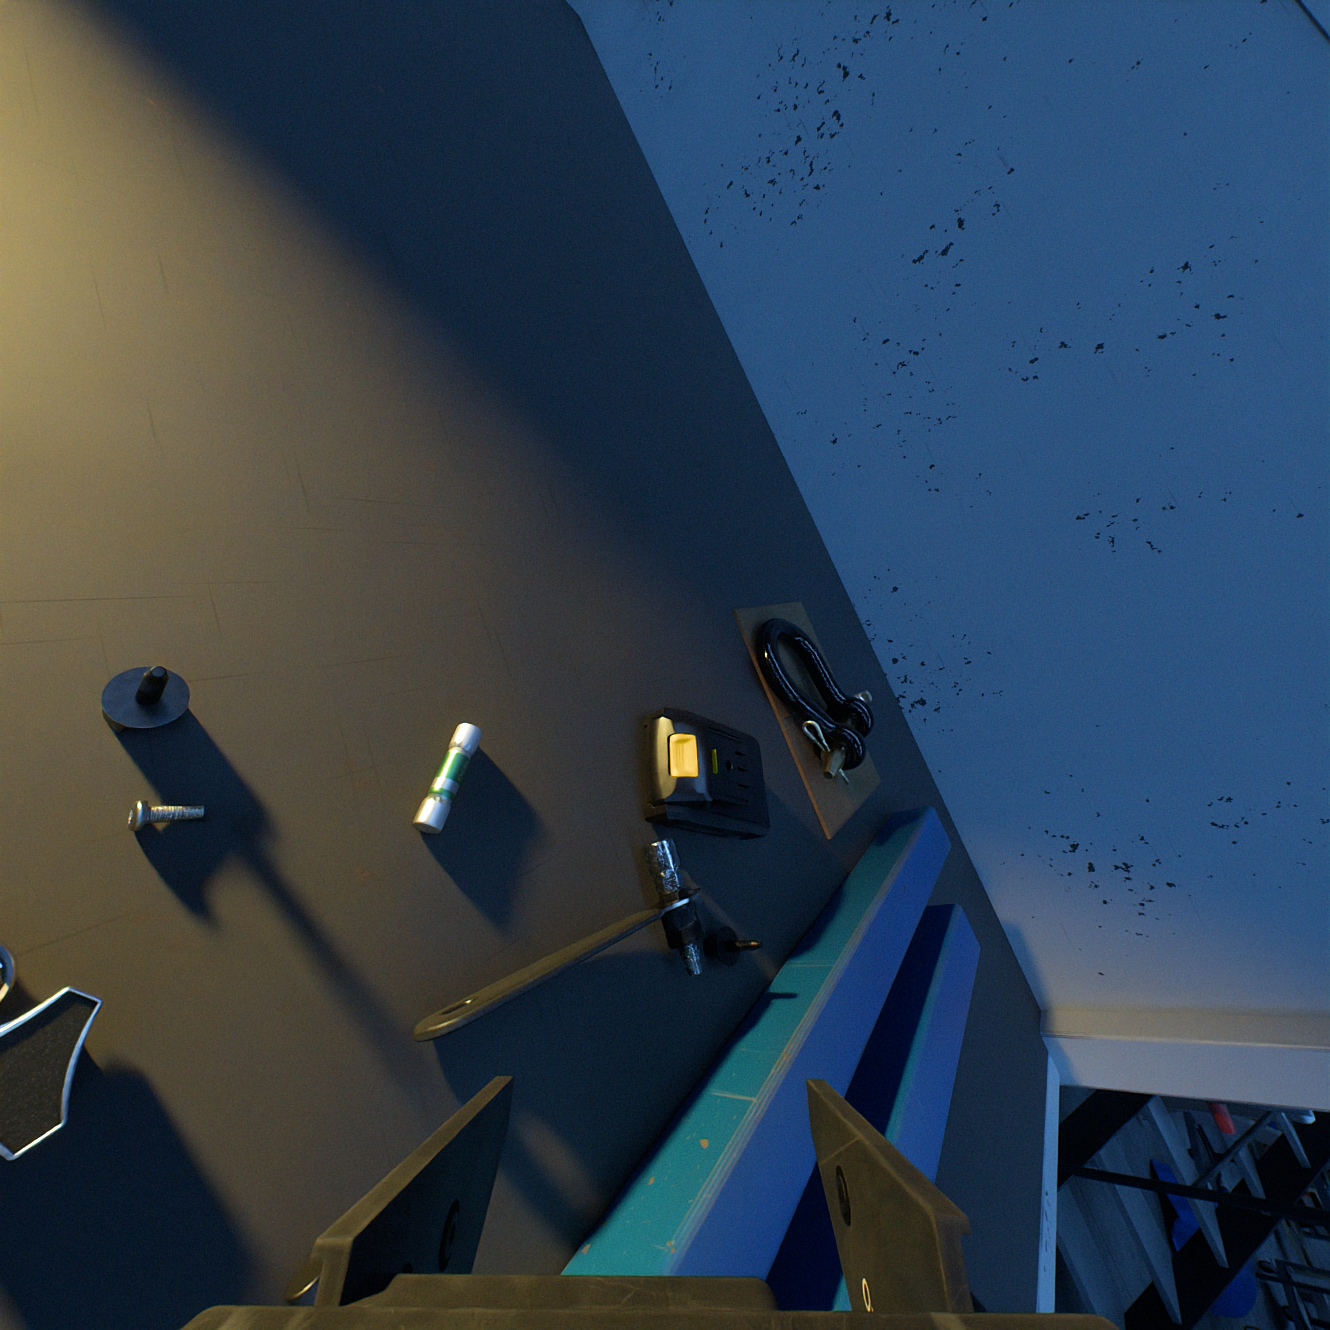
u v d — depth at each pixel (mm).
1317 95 514
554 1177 231
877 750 671
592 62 982
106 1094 157
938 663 762
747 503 684
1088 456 642
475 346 416
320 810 223
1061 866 695
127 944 171
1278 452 550
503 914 260
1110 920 669
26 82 253
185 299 267
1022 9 641
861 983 365
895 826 575
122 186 266
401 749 256
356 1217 69
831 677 570
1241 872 594
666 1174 244
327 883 215
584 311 570
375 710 254
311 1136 184
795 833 468
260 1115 177
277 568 248
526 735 309
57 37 273
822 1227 293
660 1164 250
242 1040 181
